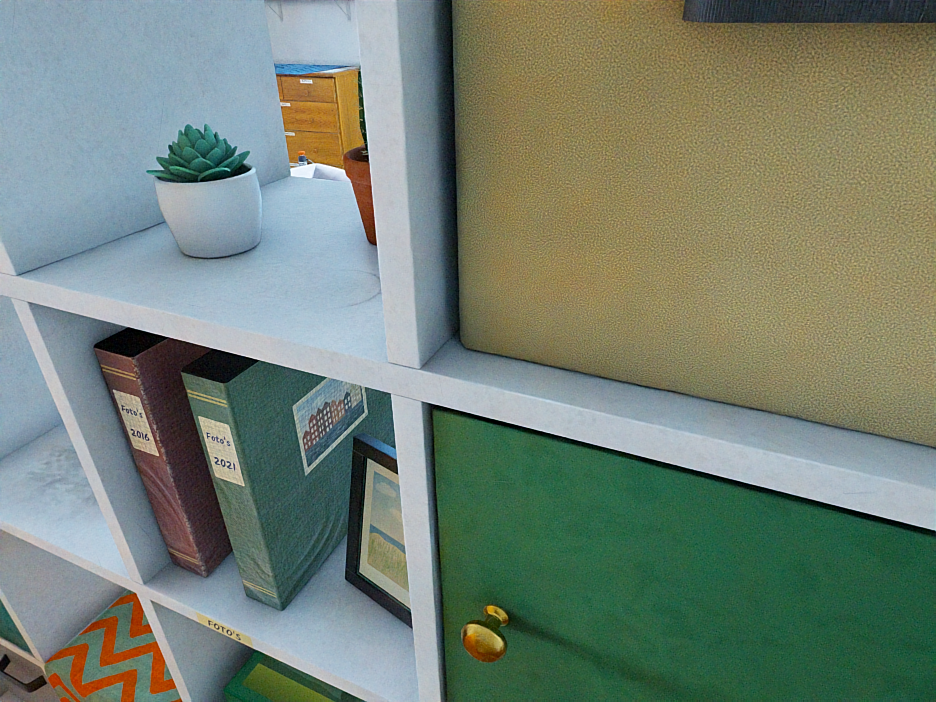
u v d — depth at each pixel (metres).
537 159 0.307
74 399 0.565
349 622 0.640
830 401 0.303
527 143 0.306
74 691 0.981
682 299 0.310
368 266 0.506
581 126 0.291
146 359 0.560
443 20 0.309
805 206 0.268
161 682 0.972
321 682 0.800
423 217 0.330
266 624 0.639
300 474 0.629
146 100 0.571
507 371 0.361
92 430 0.588
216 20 0.624
